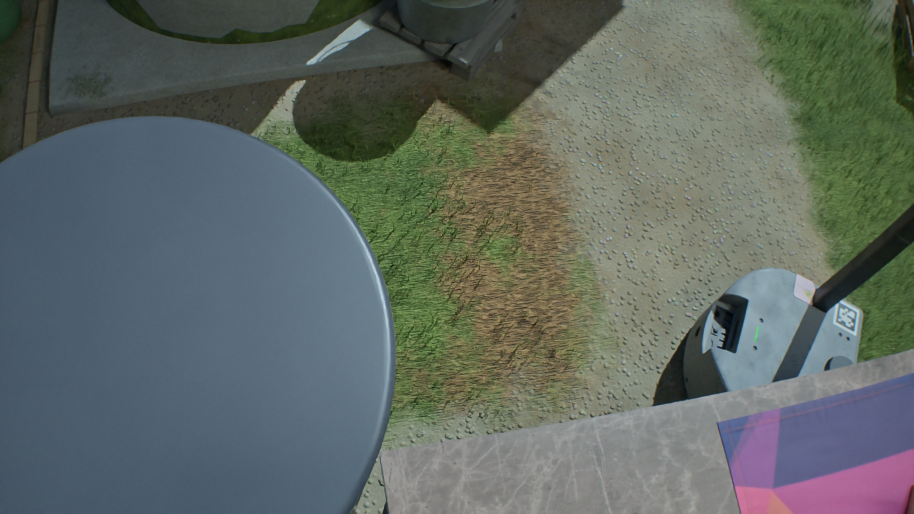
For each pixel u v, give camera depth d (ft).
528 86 5.287
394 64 5.311
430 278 4.582
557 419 4.234
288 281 3.080
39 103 5.062
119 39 5.196
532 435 1.674
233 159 3.328
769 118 5.329
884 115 5.496
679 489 1.630
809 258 4.795
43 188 3.228
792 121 5.340
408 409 4.224
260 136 4.984
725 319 4.170
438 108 5.153
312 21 5.157
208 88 5.134
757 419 1.706
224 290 3.050
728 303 4.181
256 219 3.199
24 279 3.029
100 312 2.982
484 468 1.638
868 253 3.479
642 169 5.023
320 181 3.307
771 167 5.117
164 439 2.774
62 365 2.876
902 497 1.621
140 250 3.112
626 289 4.614
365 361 2.948
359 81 5.228
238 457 2.761
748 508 1.610
